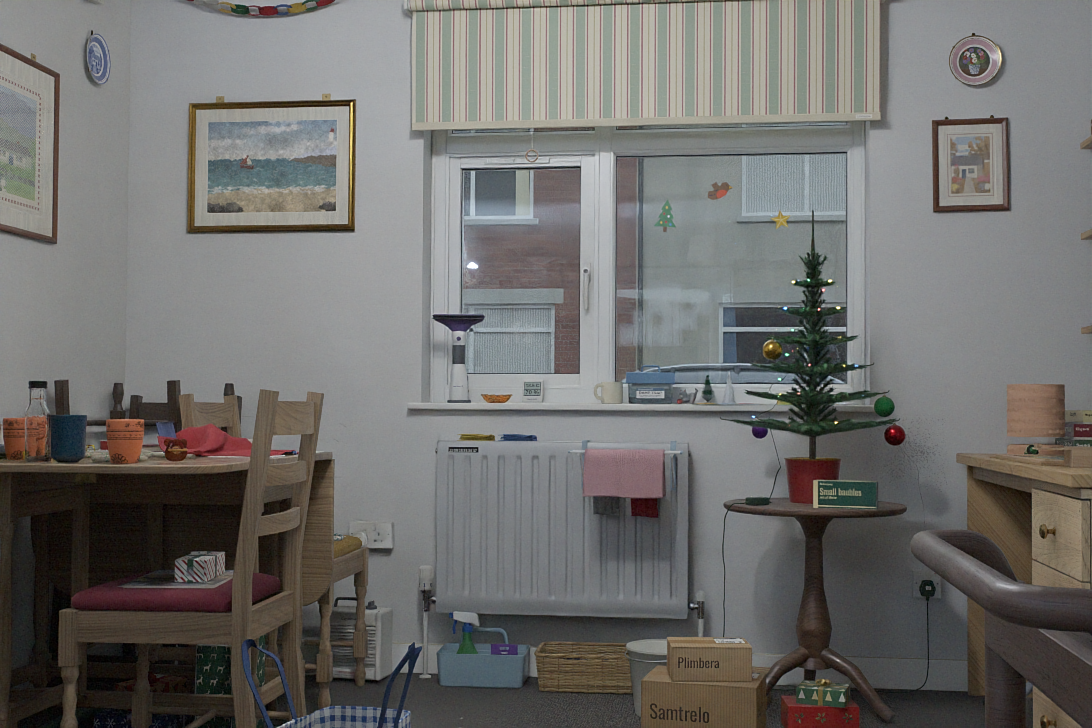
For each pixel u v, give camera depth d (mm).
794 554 4193
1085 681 727
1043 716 2974
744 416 4226
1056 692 789
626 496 3953
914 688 4119
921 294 4166
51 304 3999
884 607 4152
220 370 4456
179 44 4508
